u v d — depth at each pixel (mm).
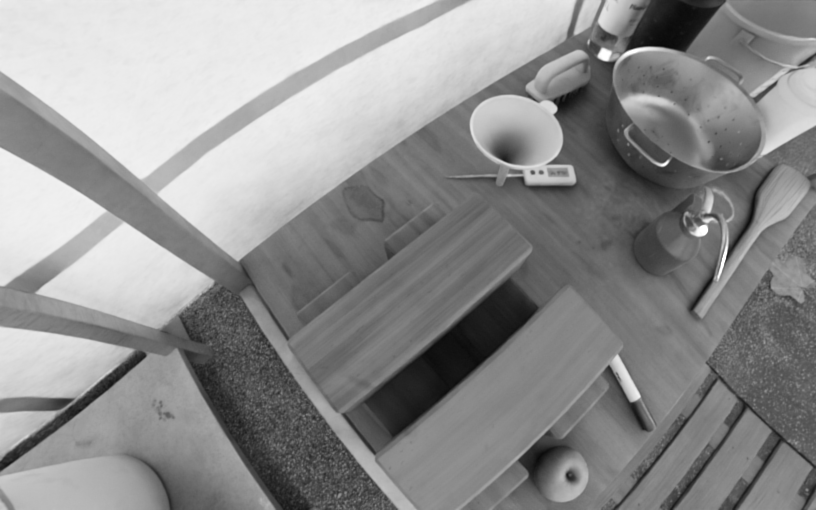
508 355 338
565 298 355
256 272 526
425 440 314
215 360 696
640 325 477
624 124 478
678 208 484
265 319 522
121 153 404
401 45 611
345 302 362
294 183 720
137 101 372
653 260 474
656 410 433
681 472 581
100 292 536
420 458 308
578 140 592
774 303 688
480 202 396
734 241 516
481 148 432
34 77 289
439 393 394
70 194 387
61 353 562
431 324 351
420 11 567
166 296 676
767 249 508
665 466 587
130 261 543
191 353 618
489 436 312
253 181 636
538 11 798
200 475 492
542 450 426
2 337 459
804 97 416
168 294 676
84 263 473
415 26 590
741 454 584
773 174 551
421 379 400
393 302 360
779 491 559
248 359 696
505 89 637
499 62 874
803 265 713
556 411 317
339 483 609
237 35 401
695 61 502
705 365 650
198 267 429
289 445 636
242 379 682
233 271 491
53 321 338
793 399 615
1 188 331
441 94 822
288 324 497
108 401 534
